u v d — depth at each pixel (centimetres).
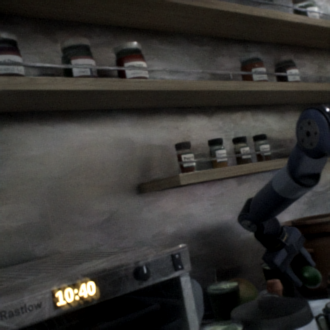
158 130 145.0
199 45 163.1
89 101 120.8
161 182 128.5
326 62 214.1
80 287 67.4
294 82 162.3
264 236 111.5
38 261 101.2
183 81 128.9
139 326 90.2
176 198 144.9
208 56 165.0
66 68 116.9
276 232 111.9
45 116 121.9
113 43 139.8
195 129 155.0
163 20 144.1
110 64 137.8
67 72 116.8
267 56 186.7
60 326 98.5
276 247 113.5
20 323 61.3
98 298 68.9
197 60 161.2
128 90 116.9
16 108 113.8
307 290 137.9
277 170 178.4
